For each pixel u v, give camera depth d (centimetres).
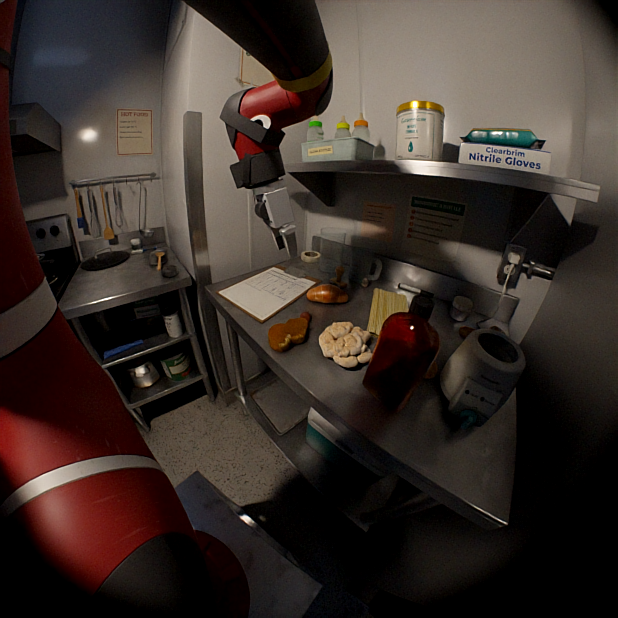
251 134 30.4
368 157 55.8
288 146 83.4
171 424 82.7
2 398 5.4
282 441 65.3
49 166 63.2
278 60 15.2
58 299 50.0
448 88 42.7
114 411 11.7
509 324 41.1
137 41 69.3
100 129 75.9
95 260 75.9
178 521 5.9
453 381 24.4
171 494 7.8
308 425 59.3
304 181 75.0
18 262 8.5
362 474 42.8
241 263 83.1
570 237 23.5
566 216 26.1
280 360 38.6
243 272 84.9
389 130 62.4
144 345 71.8
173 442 73.0
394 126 60.5
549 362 19.8
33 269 10.1
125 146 87.4
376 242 77.0
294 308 56.9
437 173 32.8
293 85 19.8
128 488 5.9
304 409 80.3
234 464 67.4
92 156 77.4
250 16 9.7
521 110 29.1
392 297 59.4
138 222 104.1
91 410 9.8
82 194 79.0
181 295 75.9
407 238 66.6
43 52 40.4
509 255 38.1
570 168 22.9
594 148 14.2
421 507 17.8
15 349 7.2
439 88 44.8
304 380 33.8
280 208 37.4
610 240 11.2
